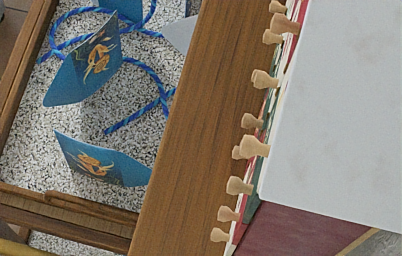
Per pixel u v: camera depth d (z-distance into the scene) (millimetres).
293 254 443
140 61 1088
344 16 270
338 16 270
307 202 275
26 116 1056
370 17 270
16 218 1011
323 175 274
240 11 619
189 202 561
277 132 274
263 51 607
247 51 607
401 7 269
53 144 1043
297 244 414
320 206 275
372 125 272
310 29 271
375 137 272
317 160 274
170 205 559
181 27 994
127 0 1056
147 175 946
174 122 582
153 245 548
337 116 273
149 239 550
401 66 270
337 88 272
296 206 275
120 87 1078
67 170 1032
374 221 274
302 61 272
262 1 624
